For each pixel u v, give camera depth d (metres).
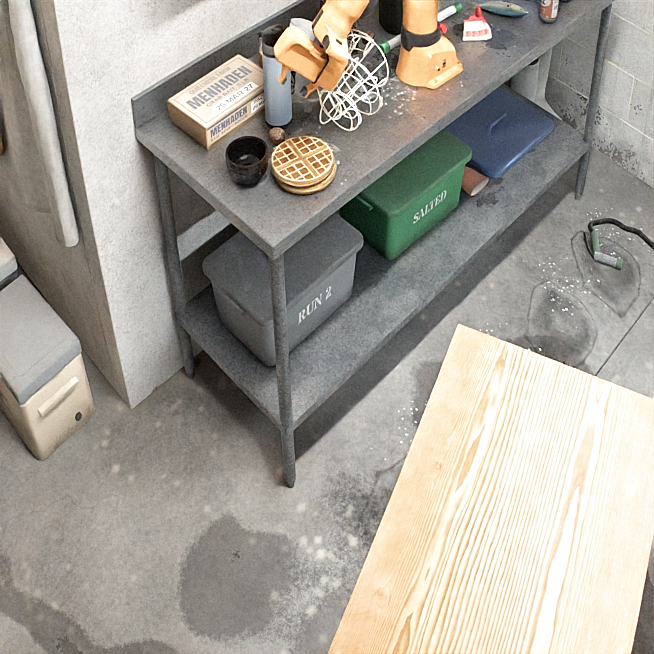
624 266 3.394
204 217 2.824
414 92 2.516
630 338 3.145
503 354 1.724
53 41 2.131
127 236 2.588
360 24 2.777
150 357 2.902
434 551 1.445
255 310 2.559
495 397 1.654
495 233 3.105
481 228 3.117
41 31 2.169
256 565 2.566
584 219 3.576
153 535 2.625
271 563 2.571
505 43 2.713
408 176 2.960
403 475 1.544
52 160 2.348
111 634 2.405
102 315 2.741
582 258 3.421
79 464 2.789
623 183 3.740
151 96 2.404
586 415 1.624
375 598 1.390
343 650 1.332
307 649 2.394
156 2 2.289
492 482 1.532
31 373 2.628
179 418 2.917
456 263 3.000
